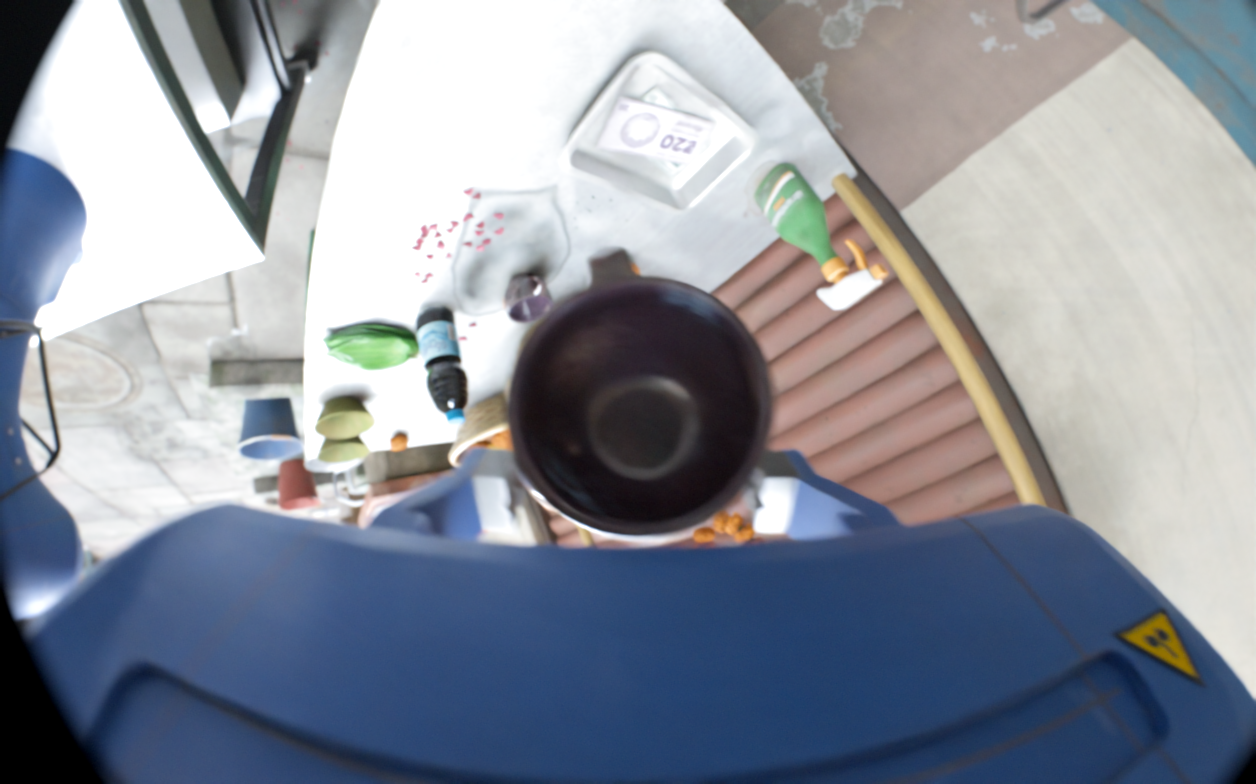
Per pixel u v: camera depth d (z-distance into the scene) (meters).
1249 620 0.221
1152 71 0.305
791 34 0.711
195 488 1.607
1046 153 0.449
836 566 0.058
